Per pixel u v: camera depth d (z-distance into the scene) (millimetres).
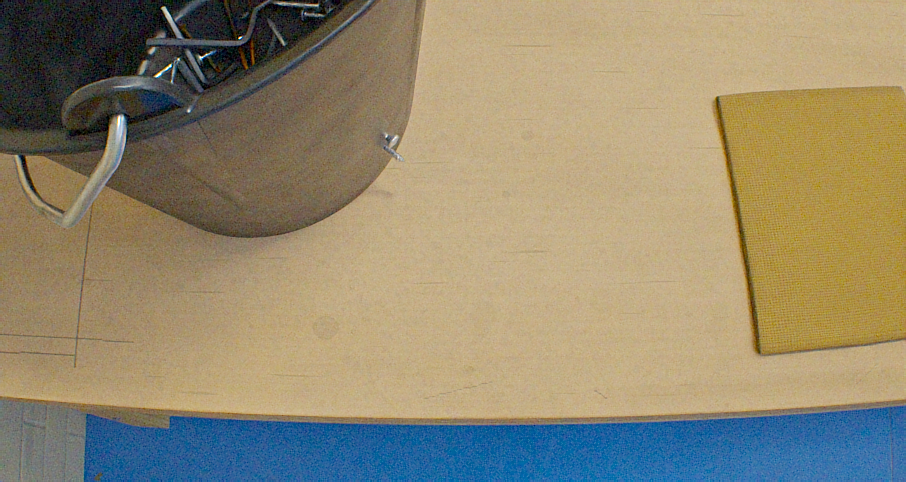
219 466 1342
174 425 1365
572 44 594
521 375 527
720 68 585
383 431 1353
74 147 291
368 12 337
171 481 1336
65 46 507
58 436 1262
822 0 601
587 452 1331
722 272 541
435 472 1331
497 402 522
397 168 571
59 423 1270
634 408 517
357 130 449
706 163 564
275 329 541
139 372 535
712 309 534
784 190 549
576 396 521
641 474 1316
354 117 428
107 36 553
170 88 283
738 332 529
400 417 522
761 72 584
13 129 300
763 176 553
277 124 366
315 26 307
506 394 523
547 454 1333
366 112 439
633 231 552
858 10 598
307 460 1342
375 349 535
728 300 535
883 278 528
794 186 549
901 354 518
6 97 412
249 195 445
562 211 558
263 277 552
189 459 1347
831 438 1316
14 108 414
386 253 553
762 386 518
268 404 526
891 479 1287
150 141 320
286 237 559
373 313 542
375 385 528
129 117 286
